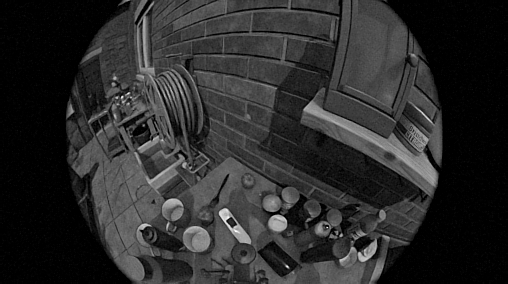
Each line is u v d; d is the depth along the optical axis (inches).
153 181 35.00
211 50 16.54
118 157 58.62
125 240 24.45
